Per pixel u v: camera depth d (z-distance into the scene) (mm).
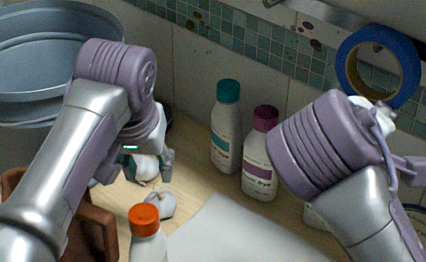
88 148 534
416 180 511
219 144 960
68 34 980
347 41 746
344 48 754
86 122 540
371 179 422
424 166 508
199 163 1009
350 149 419
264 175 904
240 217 912
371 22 754
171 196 895
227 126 924
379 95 765
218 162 987
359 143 417
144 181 971
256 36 909
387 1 729
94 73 586
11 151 845
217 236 882
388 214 419
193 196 947
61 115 548
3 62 964
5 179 710
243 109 1012
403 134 813
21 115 786
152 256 711
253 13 890
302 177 435
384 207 419
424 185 514
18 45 972
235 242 874
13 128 805
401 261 413
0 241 447
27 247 450
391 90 791
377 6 743
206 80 1040
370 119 436
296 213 924
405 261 413
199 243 870
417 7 706
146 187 960
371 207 418
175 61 1071
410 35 727
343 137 418
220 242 873
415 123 790
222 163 978
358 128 426
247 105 1001
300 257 854
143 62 591
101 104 554
